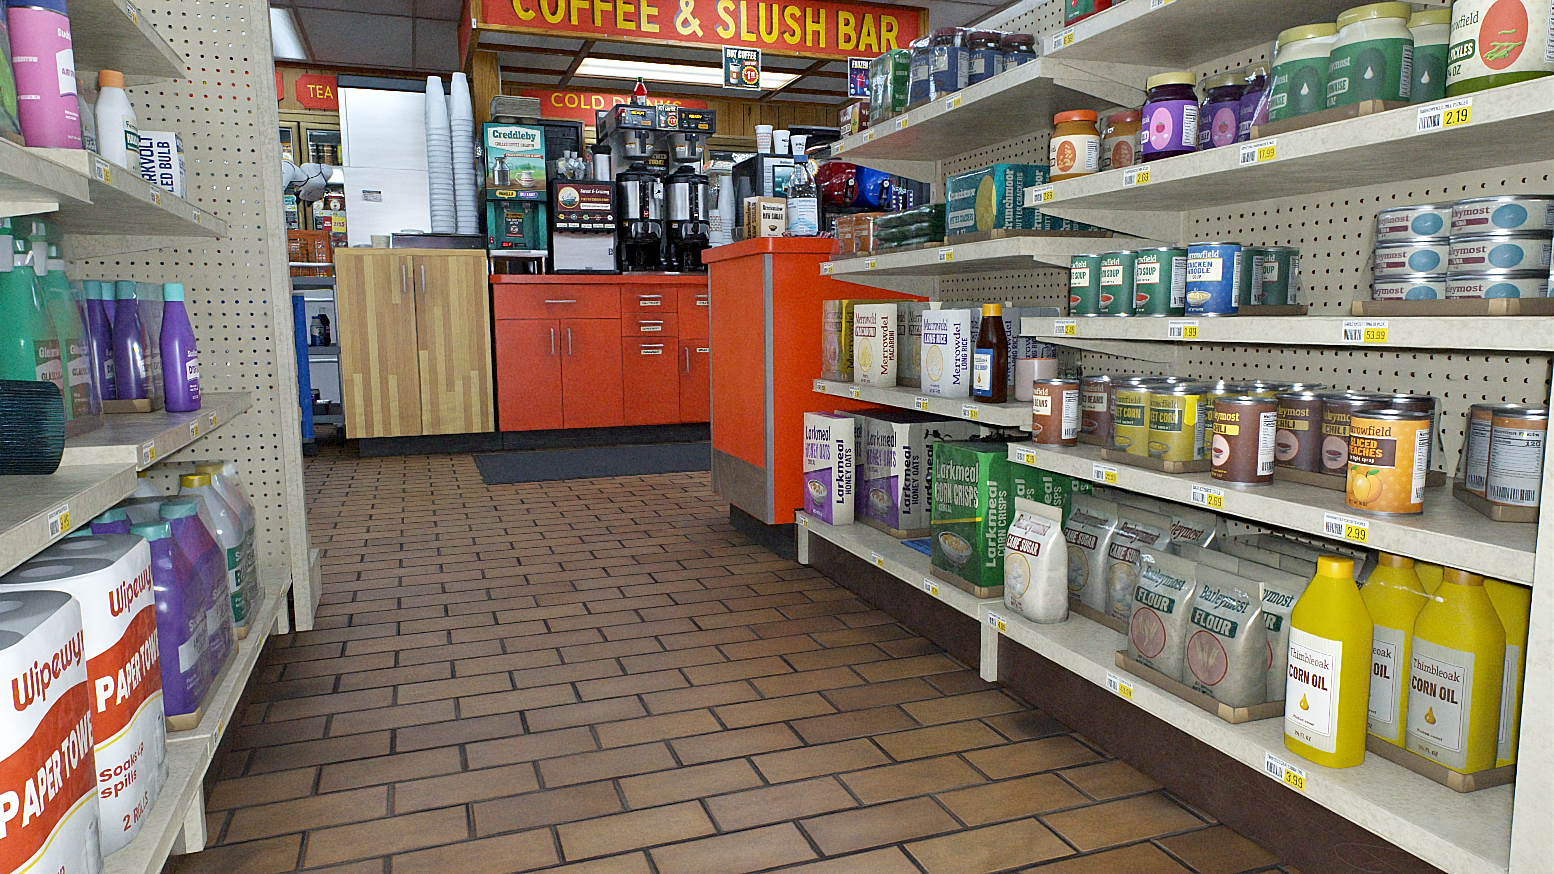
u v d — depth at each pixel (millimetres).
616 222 5089
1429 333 1046
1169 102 1416
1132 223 1787
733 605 2298
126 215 1555
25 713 744
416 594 2413
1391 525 1073
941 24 5825
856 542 2269
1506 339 975
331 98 6684
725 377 3002
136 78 1904
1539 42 979
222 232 1942
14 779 734
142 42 1680
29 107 1137
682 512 3384
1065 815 1331
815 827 1304
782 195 5376
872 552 2197
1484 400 1337
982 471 1784
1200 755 1332
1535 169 1265
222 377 2063
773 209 2889
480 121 5274
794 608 2270
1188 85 1422
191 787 1156
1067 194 1600
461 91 4962
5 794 728
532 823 1321
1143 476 1436
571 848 1258
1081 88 1735
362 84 5065
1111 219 1771
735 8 5161
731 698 1742
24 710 743
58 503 925
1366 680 1129
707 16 5117
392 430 4745
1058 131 1644
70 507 959
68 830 816
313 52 6341
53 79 1143
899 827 1302
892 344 2281
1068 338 1771
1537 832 875
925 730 1603
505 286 4842
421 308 4724
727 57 5140
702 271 5164
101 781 960
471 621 2195
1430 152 1161
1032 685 1693
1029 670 1699
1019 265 2121
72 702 838
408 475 4224
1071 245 1763
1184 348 1844
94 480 1053
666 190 5275
